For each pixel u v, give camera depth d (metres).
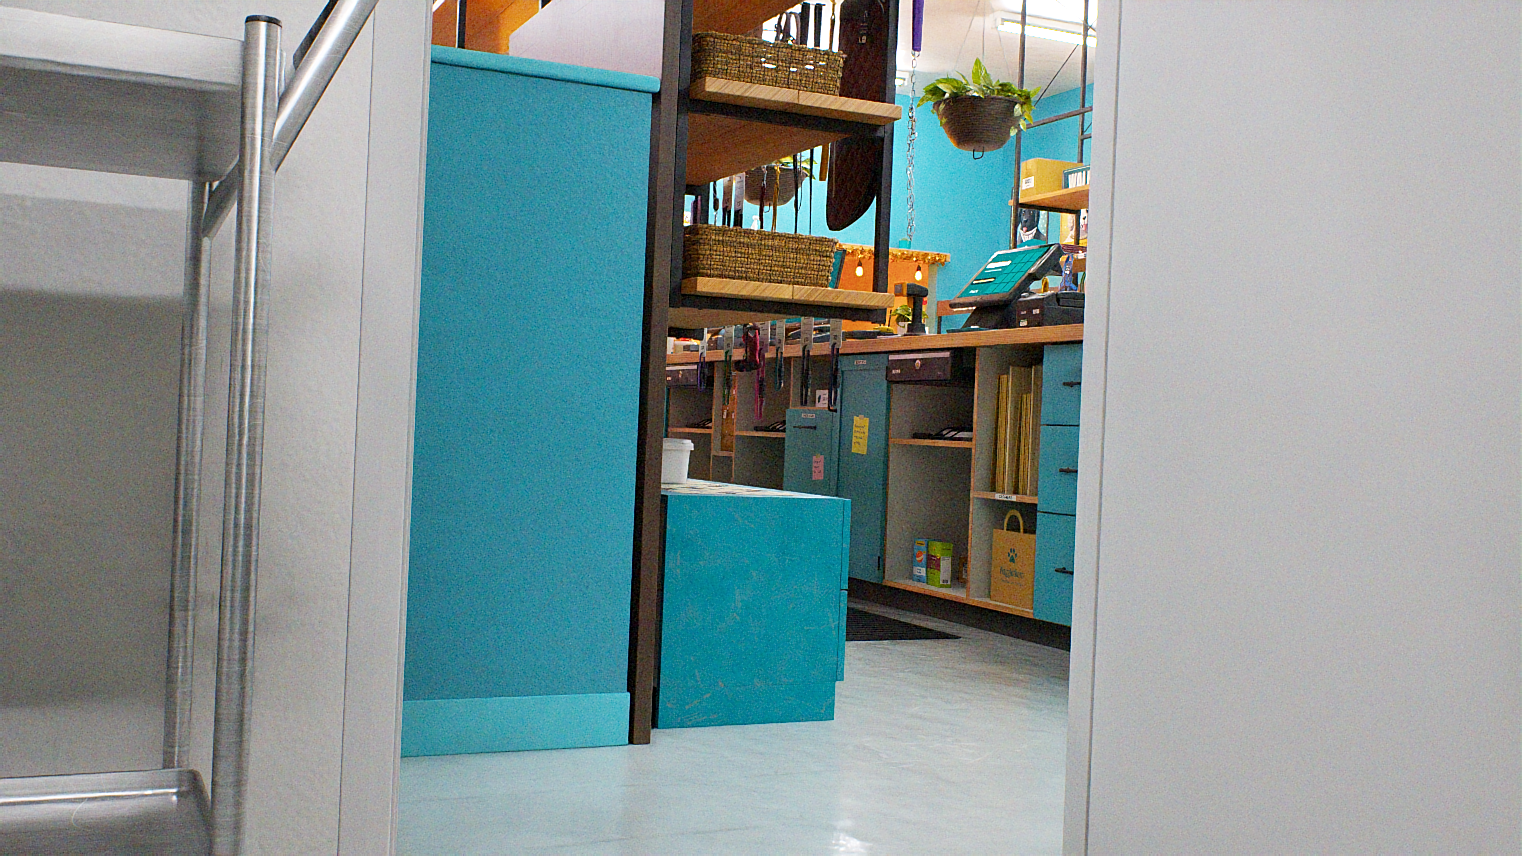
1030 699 3.529
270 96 0.926
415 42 1.468
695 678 3.040
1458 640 1.360
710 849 2.169
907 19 10.030
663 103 2.856
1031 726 3.198
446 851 2.104
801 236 3.119
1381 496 1.445
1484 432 1.344
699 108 2.993
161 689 1.376
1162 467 1.734
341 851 1.446
